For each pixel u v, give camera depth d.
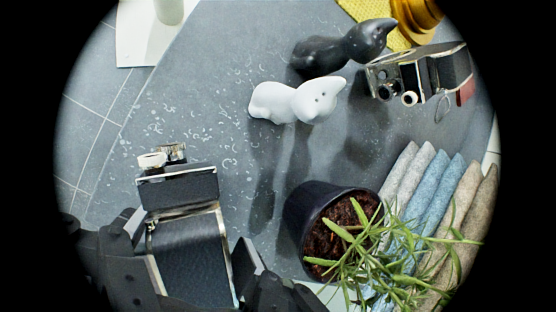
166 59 0.174
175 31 0.885
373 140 0.305
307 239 0.203
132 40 0.818
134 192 0.187
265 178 0.243
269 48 0.210
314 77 0.226
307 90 0.131
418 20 0.262
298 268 0.300
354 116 0.279
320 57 0.189
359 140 0.292
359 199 0.212
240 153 0.223
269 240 0.266
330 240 0.209
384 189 0.321
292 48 0.221
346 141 0.282
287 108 0.169
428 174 0.274
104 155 0.885
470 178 0.219
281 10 0.206
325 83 0.128
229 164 0.221
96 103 0.824
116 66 0.826
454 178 0.242
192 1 0.880
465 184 0.221
